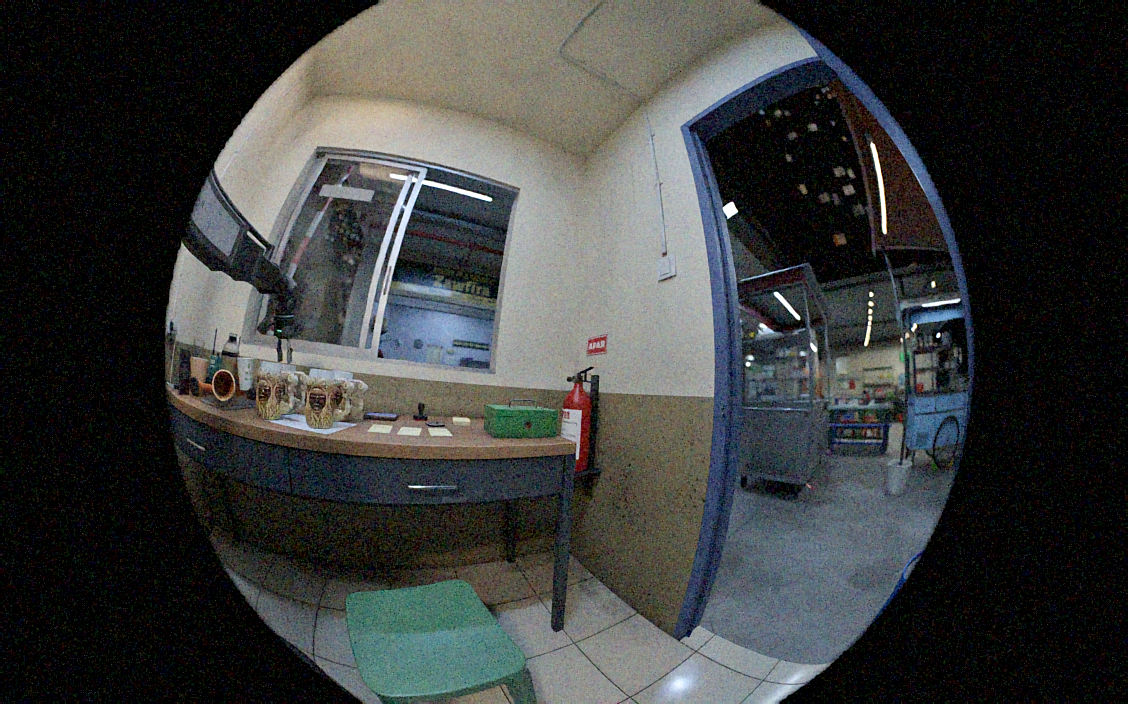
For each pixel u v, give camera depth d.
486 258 4.042
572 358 1.364
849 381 5.729
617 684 0.377
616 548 0.907
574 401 1.076
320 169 0.738
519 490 0.636
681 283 0.825
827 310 2.326
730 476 0.626
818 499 1.424
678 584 0.631
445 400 1.024
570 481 0.709
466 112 1.108
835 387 6.160
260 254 0.286
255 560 0.329
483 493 0.587
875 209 0.949
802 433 1.570
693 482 0.691
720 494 0.620
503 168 1.230
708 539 0.599
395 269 3.478
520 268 1.249
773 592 0.651
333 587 0.520
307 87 0.422
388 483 0.474
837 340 5.841
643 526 0.818
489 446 0.603
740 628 0.515
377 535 0.792
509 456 0.626
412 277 3.619
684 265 0.818
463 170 1.115
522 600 0.786
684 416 0.762
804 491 1.655
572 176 1.476
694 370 0.753
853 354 5.671
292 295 0.459
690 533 0.655
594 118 1.186
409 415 0.913
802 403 1.602
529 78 0.912
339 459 0.423
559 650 0.535
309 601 0.369
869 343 5.156
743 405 2.079
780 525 1.217
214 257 0.142
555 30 0.614
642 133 1.040
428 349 6.579
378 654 0.160
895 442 2.231
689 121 0.777
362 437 0.481
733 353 0.678
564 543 0.680
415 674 0.152
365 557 0.738
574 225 1.446
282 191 0.613
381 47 0.473
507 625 0.634
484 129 1.176
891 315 3.127
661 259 0.901
